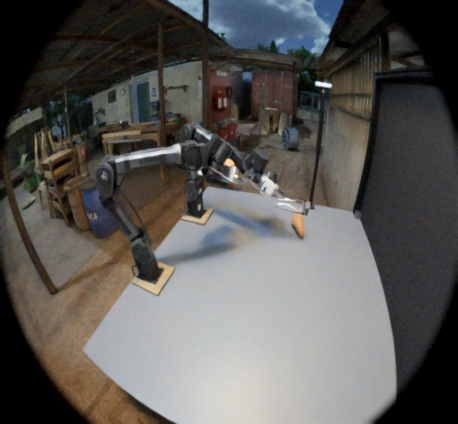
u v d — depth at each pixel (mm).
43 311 1020
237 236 933
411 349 274
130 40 2745
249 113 11492
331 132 2814
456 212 213
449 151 237
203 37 2874
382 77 596
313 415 291
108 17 1551
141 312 574
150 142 6185
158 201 2810
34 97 2900
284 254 827
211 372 429
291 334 521
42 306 1058
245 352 483
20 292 1025
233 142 5669
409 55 1037
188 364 444
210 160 590
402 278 467
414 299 357
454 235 215
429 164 358
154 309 592
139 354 445
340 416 260
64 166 2029
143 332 512
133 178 3575
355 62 1440
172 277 719
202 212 1049
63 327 997
